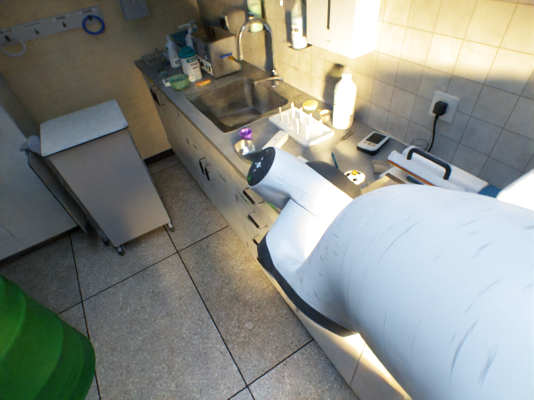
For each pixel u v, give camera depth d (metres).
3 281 1.216
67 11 1.984
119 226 2.020
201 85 1.811
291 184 0.421
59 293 1.997
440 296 0.109
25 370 1.216
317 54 1.425
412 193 0.173
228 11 1.965
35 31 1.890
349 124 1.329
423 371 0.110
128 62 2.333
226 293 1.853
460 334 0.098
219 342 1.650
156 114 2.676
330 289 0.209
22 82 2.074
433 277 0.115
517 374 0.086
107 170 1.754
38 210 2.078
